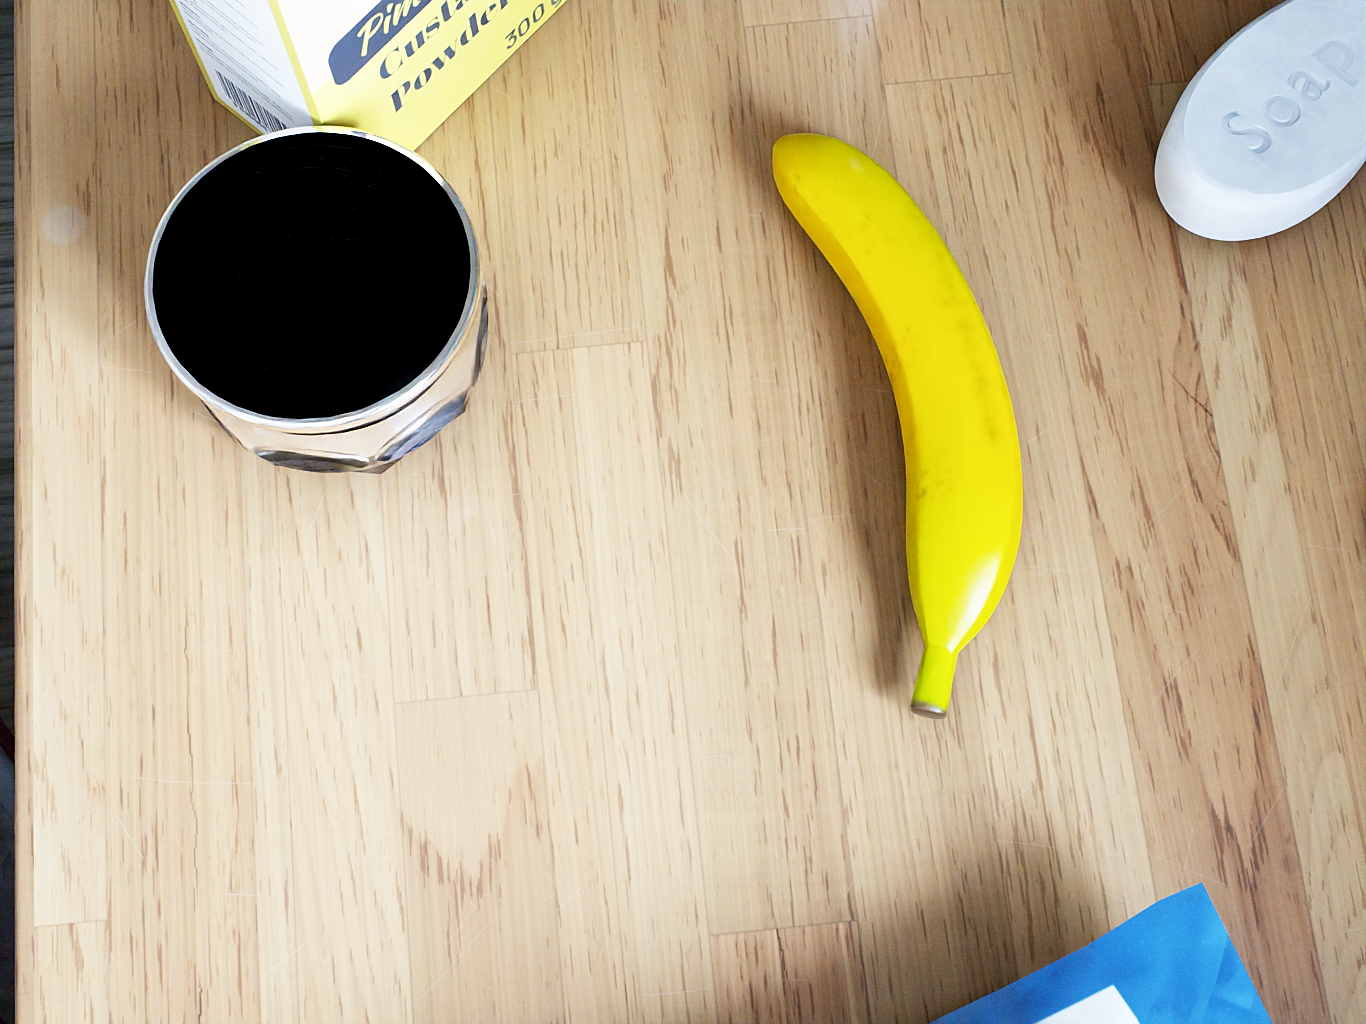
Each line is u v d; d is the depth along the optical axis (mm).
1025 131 616
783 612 570
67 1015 538
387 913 545
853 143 615
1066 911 544
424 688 564
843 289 600
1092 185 610
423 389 535
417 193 549
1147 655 565
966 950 541
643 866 549
